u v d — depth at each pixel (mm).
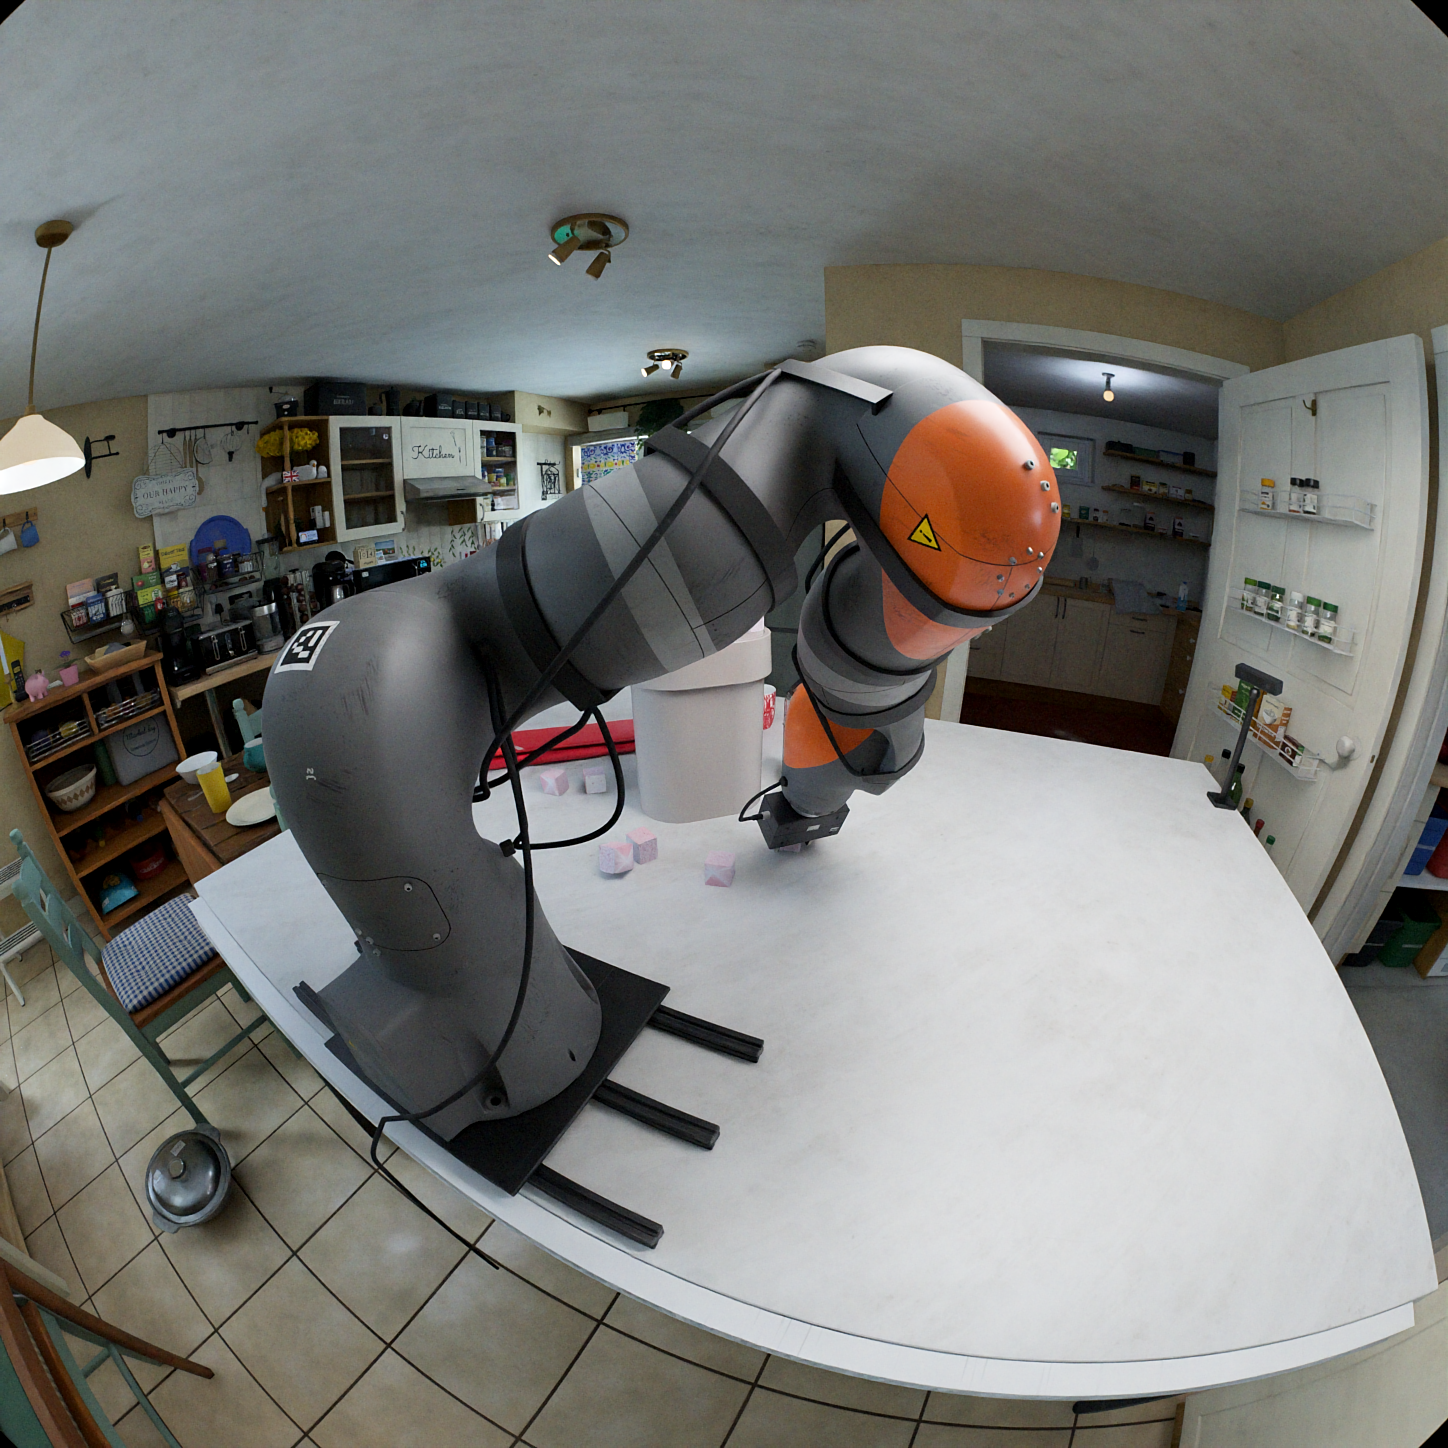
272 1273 565
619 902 745
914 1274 281
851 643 426
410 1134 392
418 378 2666
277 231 792
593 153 858
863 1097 455
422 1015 365
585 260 1504
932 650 382
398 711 287
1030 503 260
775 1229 334
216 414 1789
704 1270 300
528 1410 456
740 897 756
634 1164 394
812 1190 367
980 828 893
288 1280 566
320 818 274
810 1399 509
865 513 316
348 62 335
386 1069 340
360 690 274
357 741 271
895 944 655
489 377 2957
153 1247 451
